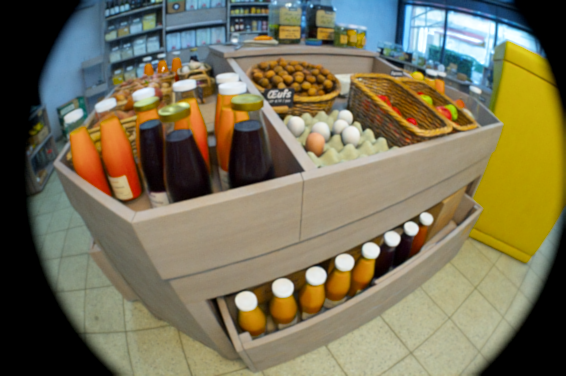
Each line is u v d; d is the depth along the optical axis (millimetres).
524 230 1038
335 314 591
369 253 680
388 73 1092
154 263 345
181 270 380
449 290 1043
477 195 1247
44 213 1238
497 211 1168
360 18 4621
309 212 449
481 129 700
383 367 740
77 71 2441
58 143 2394
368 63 1156
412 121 698
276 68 803
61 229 1165
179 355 738
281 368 760
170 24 2942
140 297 737
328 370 753
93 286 900
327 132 566
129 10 2458
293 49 944
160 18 2981
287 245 471
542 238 931
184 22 3036
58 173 407
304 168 432
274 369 753
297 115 753
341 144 571
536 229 964
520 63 778
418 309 977
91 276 950
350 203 494
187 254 369
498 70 1073
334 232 544
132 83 1088
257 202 381
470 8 3122
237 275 472
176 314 588
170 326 854
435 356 733
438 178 656
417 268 755
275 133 520
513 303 842
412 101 774
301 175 414
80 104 2419
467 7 3178
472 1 2991
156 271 359
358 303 629
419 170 569
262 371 741
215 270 435
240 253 423
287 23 1042
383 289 673
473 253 1242
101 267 690
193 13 3021
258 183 389
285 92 657
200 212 341
